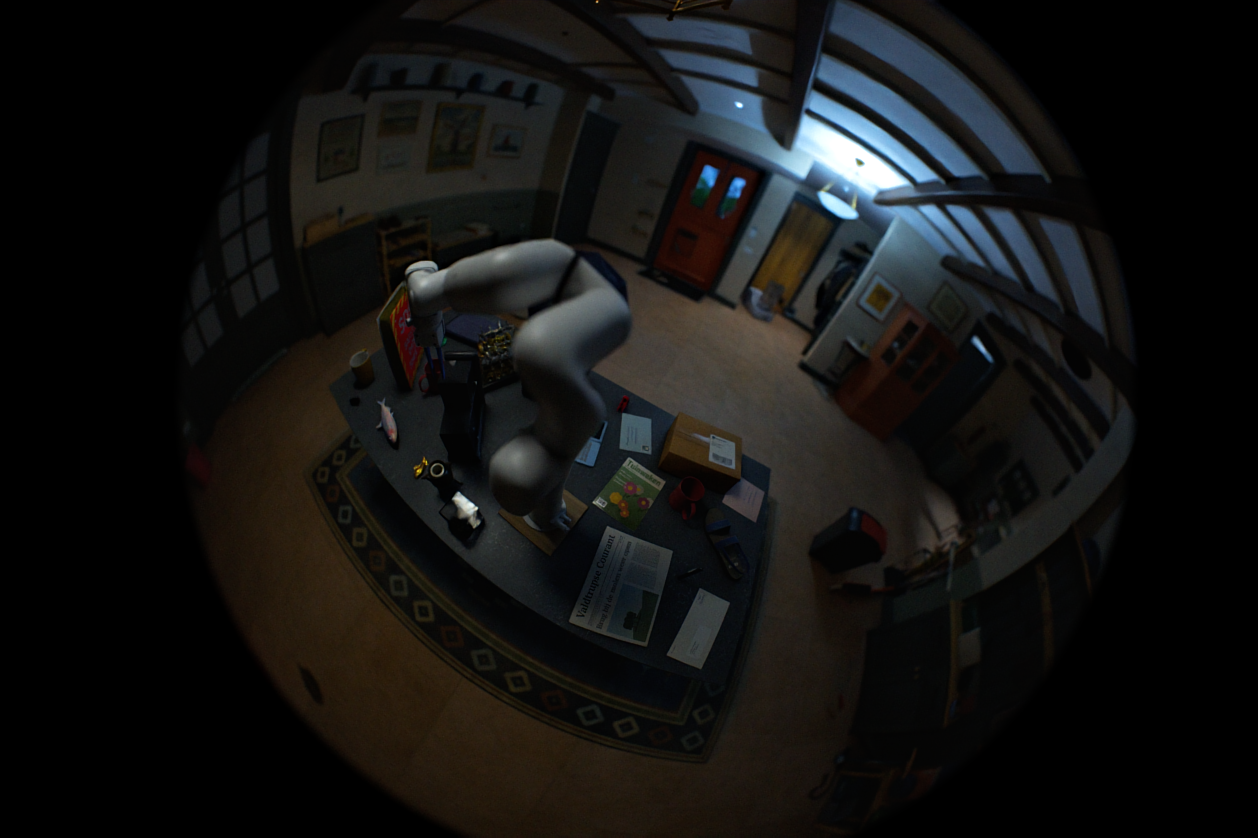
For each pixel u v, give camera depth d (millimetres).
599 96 2371
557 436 337
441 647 648
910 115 535
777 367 3584
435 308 384
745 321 4363
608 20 577
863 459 2822
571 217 3923
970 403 2689
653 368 2607
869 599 1460
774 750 559
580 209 3988
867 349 2961
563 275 329
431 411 736
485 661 703
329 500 752
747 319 4471
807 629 1235
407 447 620
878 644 1035
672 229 4255
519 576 538
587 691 765
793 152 2249
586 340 279
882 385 2975
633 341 2814
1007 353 1940
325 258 977
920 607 1058
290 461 660
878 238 3739
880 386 2995
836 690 870
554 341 247
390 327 570
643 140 3304
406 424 664
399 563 819
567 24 665
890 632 1023
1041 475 1262
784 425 2698
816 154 2136
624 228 4372
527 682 707
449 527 541
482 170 2275
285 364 916
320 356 1207
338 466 903
